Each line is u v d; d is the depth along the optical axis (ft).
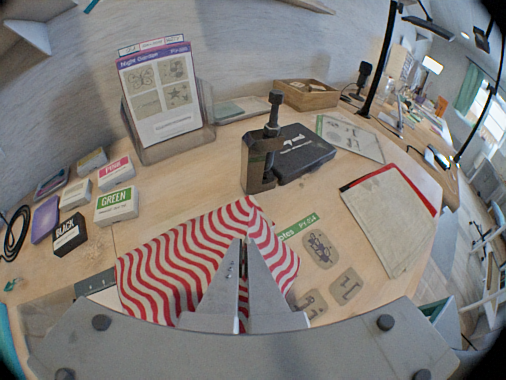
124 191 0.745
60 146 0.854
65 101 0.701
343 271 0.572
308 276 0.572
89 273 0.506
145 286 0.457
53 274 0.438
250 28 1.093
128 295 0.419
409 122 1.840
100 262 0.552
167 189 0.842
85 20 0.423
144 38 0.781
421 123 2.011
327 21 1.284
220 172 0.927
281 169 0.846
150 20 0.703
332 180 0.904
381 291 0.484
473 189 4.103
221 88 1.414
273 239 0.553
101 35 0.581
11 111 0.360
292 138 1.030
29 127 0.560
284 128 1.106
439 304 0.628
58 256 0.492
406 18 0.925
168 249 0.589
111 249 0.603
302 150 0.954
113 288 0.467
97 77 0.768
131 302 0.398
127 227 0.685
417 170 1.012
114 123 1.078
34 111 0.539
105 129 1.058
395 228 0.634
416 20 0.821
